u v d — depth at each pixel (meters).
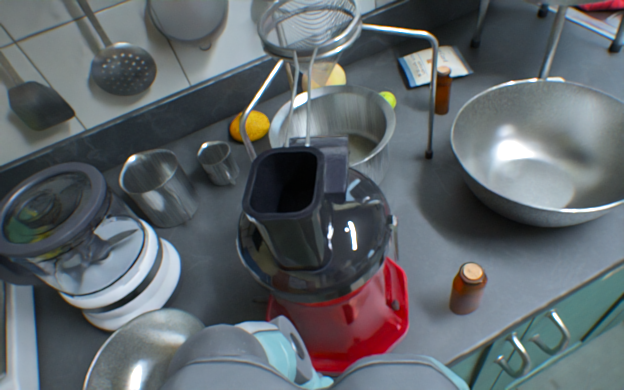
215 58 0.760
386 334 0.475
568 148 0.622
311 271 0.338
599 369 1.188
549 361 1.092
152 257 0.543
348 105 0.699
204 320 0.563
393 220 0.366
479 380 0.760
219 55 0.760
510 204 0.498
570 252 0.536
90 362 0.552
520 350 0.596
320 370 0.470
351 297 0.389
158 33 0.688
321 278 0.337
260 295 0.572
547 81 0.603
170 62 0.729
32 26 0.604
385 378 0.083
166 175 0.708
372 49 0.883
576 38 0.811
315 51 0.466
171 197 0.634
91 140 0.741
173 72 0.743
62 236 0.425
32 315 0.602
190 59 0.741
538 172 0.622
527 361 0.595
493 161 0.645
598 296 0.771
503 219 0.583
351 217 0.354
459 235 0.579
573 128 0.615
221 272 0.607
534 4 0.910
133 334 0.520
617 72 0.731
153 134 0.788
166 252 0.587
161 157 0.674
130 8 0.645
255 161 0.317
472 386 0.780
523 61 0.794
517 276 0.528
